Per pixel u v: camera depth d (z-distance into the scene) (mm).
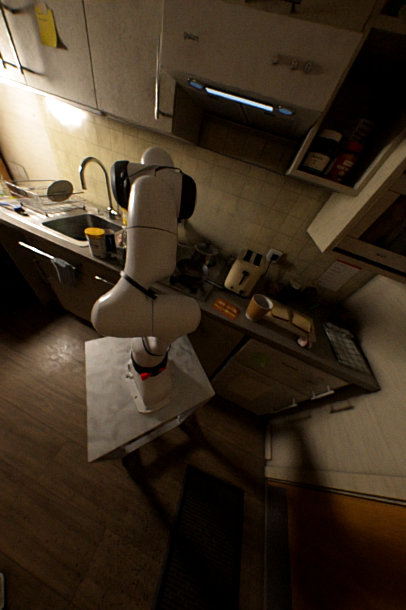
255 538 864
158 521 827
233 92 466
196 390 600
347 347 792
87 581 677
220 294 862
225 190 920
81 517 781
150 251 308
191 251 1134
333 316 911
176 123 625
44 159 1211
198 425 1161
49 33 571
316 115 434
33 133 1120
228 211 980
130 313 320
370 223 537
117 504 833
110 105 637
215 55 415
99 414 483
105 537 759
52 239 846
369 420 659
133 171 344
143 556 748
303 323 819
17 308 1455
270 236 982
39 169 1280
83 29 539
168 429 995
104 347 630
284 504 851
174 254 347
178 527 825
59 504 792
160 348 414
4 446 878
